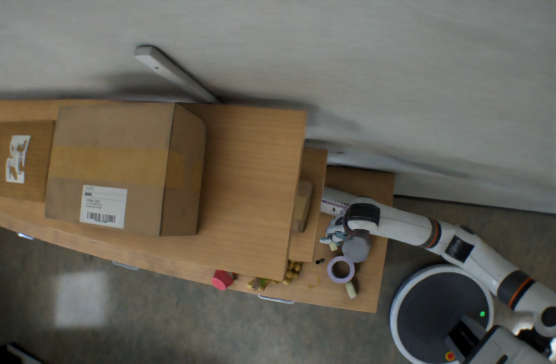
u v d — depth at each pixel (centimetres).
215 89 62.0
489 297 169.7
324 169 91.6
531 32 27.6
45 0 33.4
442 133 67.3
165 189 51.9
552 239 187.4
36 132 72.1
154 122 53.0
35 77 63.2
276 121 61.7
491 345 83.3
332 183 128.9
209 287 227.4
